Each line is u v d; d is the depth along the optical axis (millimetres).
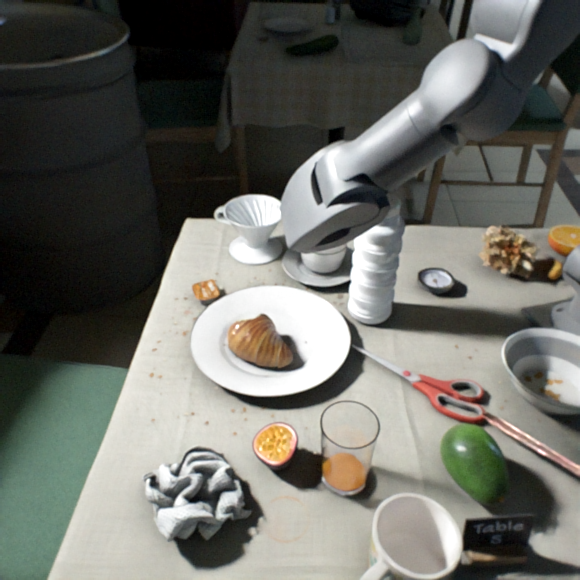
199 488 690
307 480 725
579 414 815
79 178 1818
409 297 1011
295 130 3420
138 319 2089
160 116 2317
